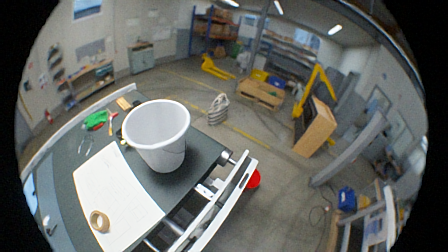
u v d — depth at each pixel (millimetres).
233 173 652
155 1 2260
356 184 1534
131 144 355
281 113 2872
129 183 484
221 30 4783
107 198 383
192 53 5552
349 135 3057
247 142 1996
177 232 471
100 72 2023
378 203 407
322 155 2055
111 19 1586
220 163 752
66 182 297
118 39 2258
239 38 6106
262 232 1032
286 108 3133
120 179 480
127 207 396
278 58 3831
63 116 1447
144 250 672
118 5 1414
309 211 1212
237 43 5918
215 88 3170
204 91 2962
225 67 4790
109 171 485
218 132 2049
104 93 2382
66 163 370
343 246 507
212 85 3278
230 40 6453
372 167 2008
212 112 1873
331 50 3666
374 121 625
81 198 302
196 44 5368
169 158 486
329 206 1192
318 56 4310
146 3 2086
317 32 3578
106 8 1177
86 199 317
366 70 1542
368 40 1047
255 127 2299
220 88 3216
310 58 4645
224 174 1535
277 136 2227
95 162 483
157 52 3902
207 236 431
